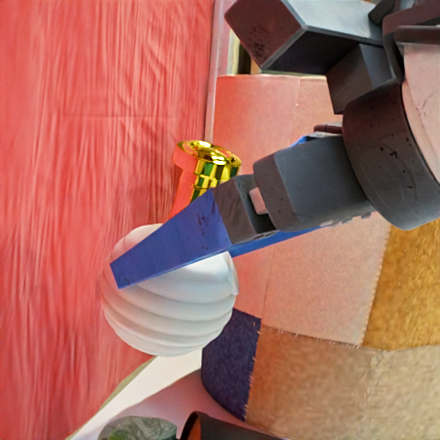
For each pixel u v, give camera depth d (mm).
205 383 965
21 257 651
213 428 614
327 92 779
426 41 257
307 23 274
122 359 969
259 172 291
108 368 906
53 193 714
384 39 282
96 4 747
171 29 1011
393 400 796
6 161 607
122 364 971
